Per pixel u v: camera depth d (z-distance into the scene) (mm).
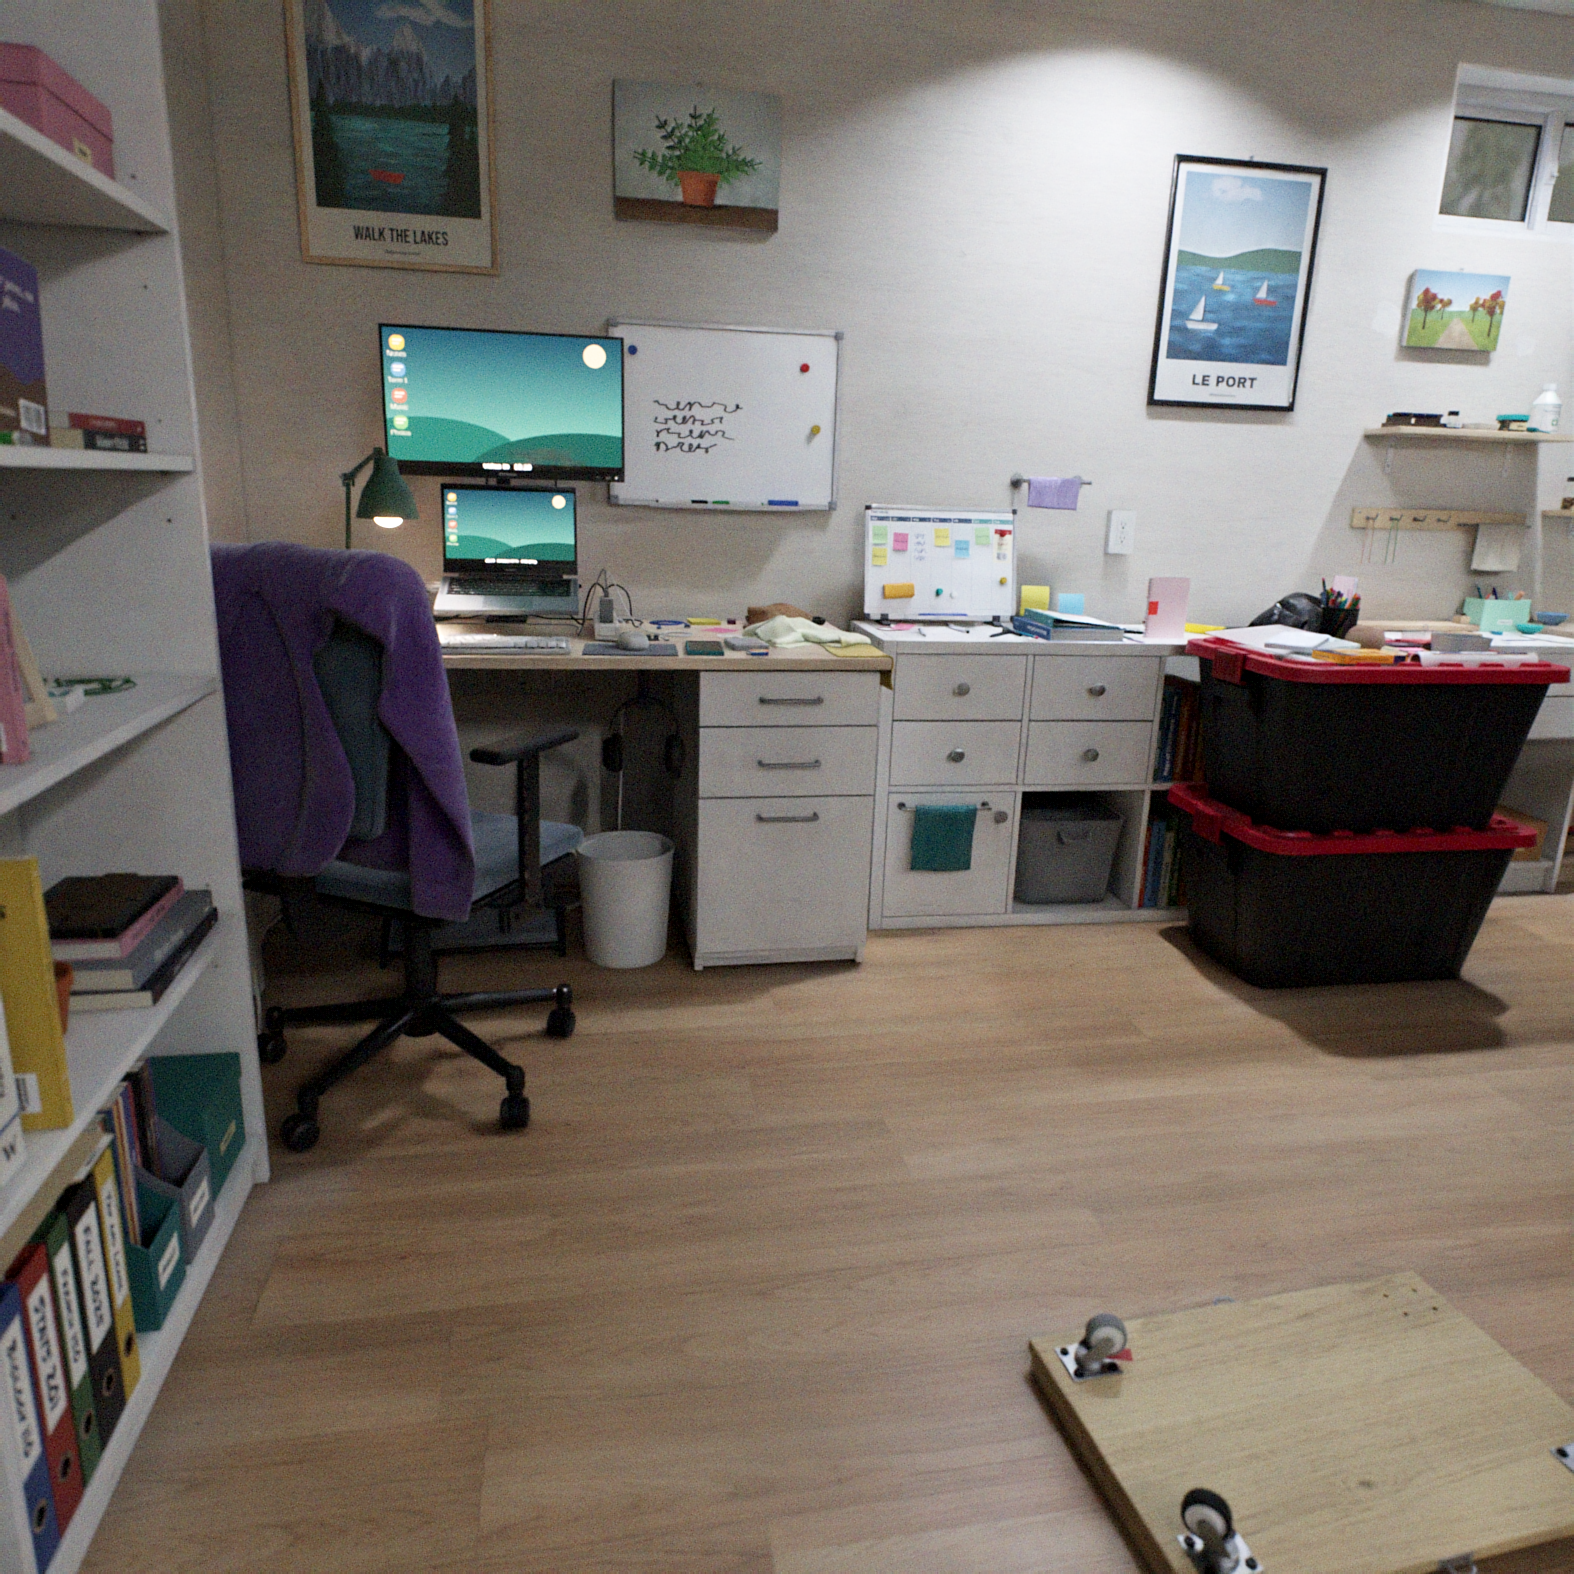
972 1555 1187
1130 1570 1176
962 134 2823
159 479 1489
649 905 2562
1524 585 3460
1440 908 2586
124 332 1439
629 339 2787
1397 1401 1359
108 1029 1297
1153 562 3211
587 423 2607
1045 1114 2038
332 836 1642
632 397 2823
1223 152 2956
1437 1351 1442
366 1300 1523
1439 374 3230
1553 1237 1740
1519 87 3148
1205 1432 1304
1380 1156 1942
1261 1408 1341
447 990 2449
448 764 1646
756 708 2417
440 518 2821
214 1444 1291
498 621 2776
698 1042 2258
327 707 1636
